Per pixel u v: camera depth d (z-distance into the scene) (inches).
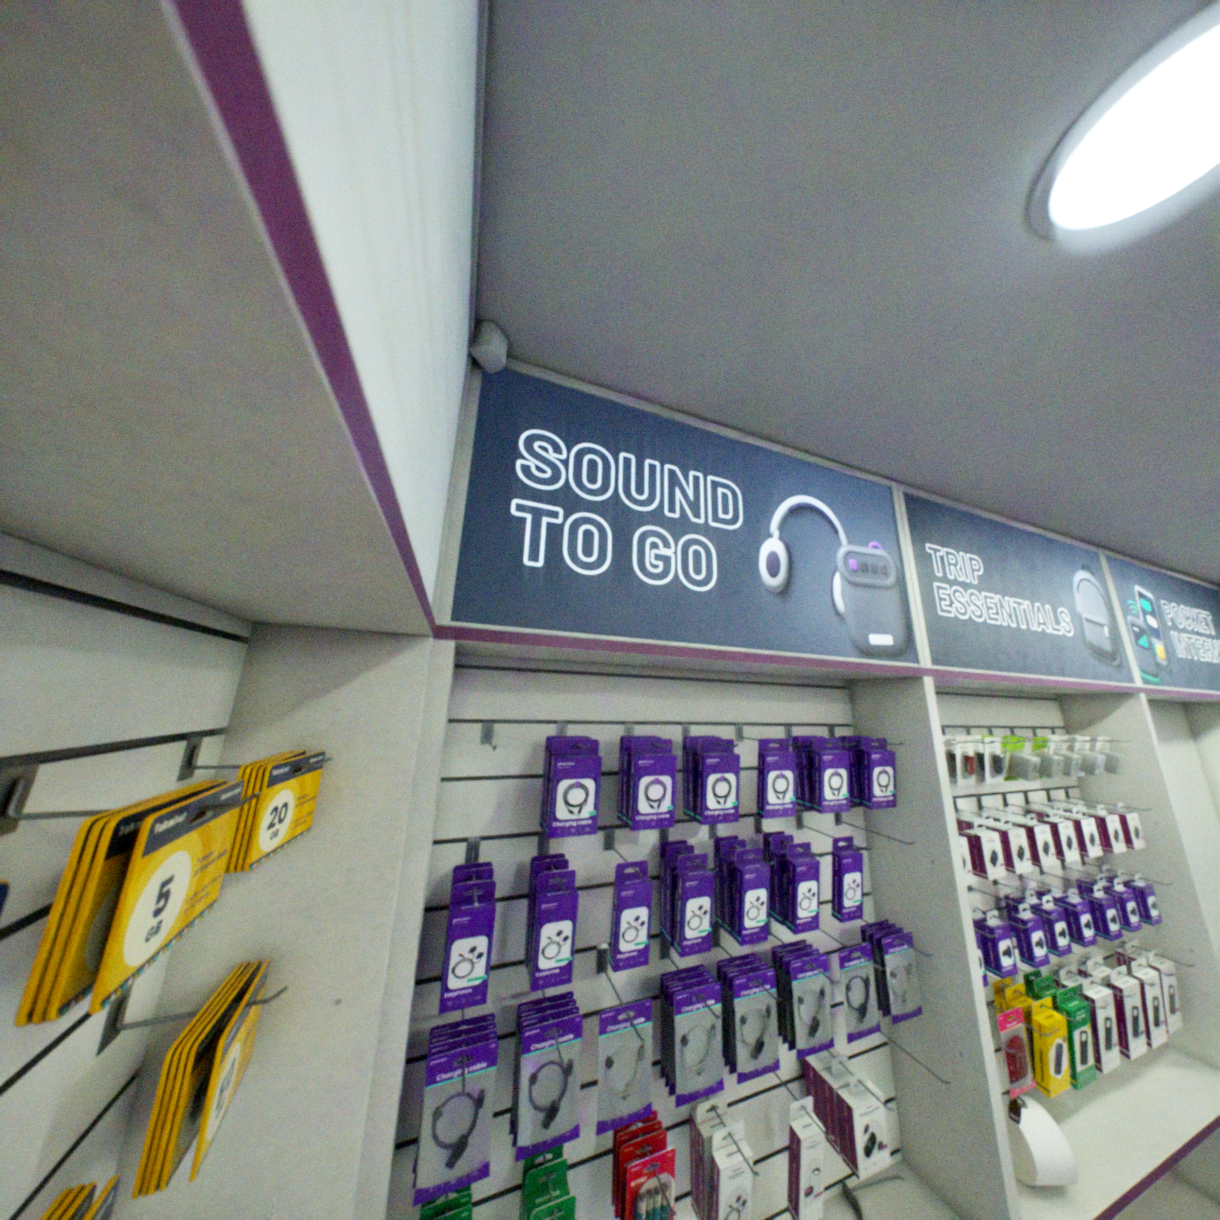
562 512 30.32
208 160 2.63
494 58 16.95
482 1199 26.73
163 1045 16.50
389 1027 20.16
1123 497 49.35
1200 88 16.75
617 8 15.63
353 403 5.45
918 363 31.20
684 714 39.76
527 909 29.32
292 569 11.47
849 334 28.96
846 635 38.59
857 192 20.98
